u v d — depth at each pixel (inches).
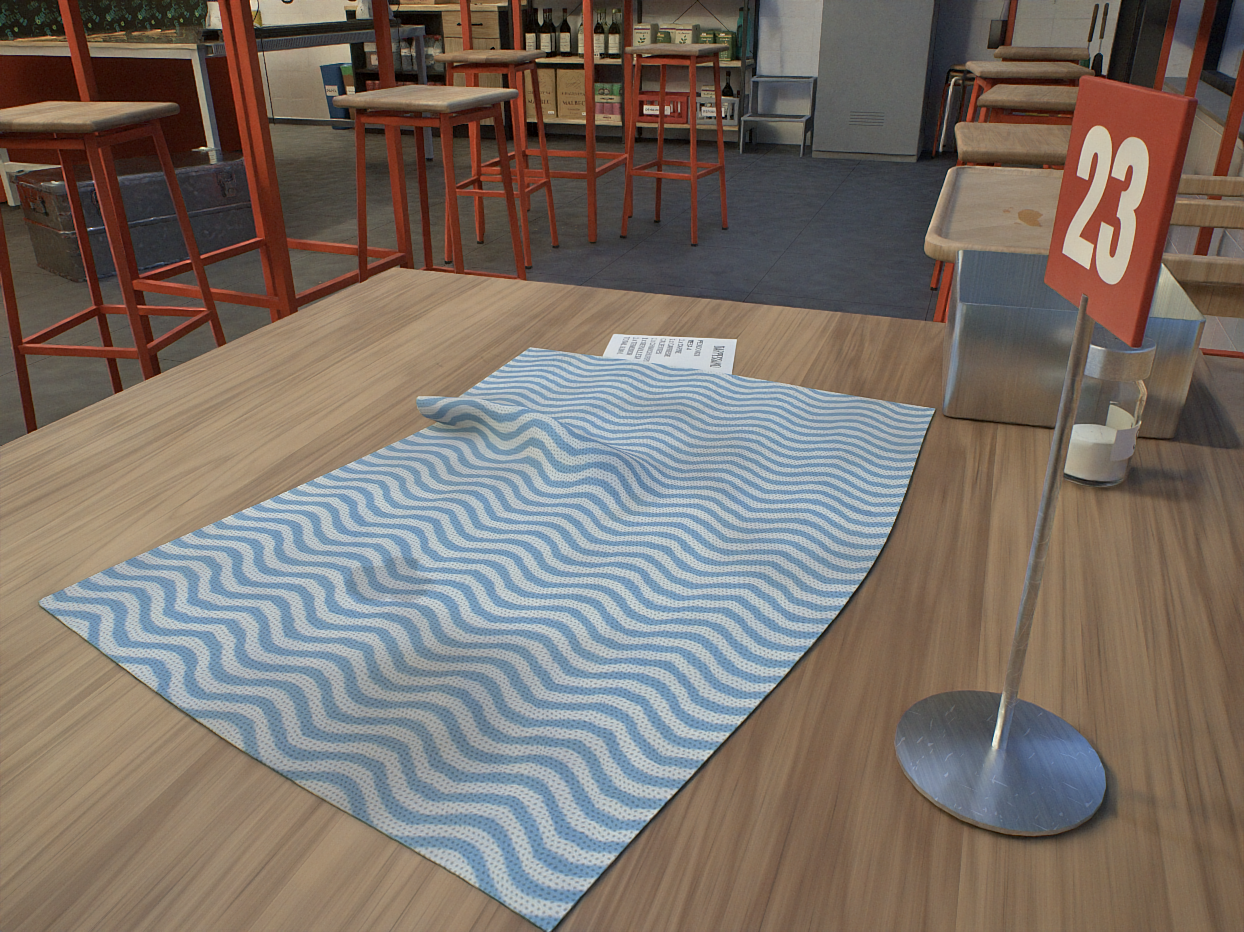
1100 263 10.49
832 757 13.85
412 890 11.86
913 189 201.78
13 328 83.85
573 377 26.93
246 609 17.06
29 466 22.31
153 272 104.85
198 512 20.33
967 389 24.01
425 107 86.03
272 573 18.09
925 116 238.24
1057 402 23.53
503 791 13.23
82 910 11.63
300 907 11.65
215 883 11.97
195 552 18.77
